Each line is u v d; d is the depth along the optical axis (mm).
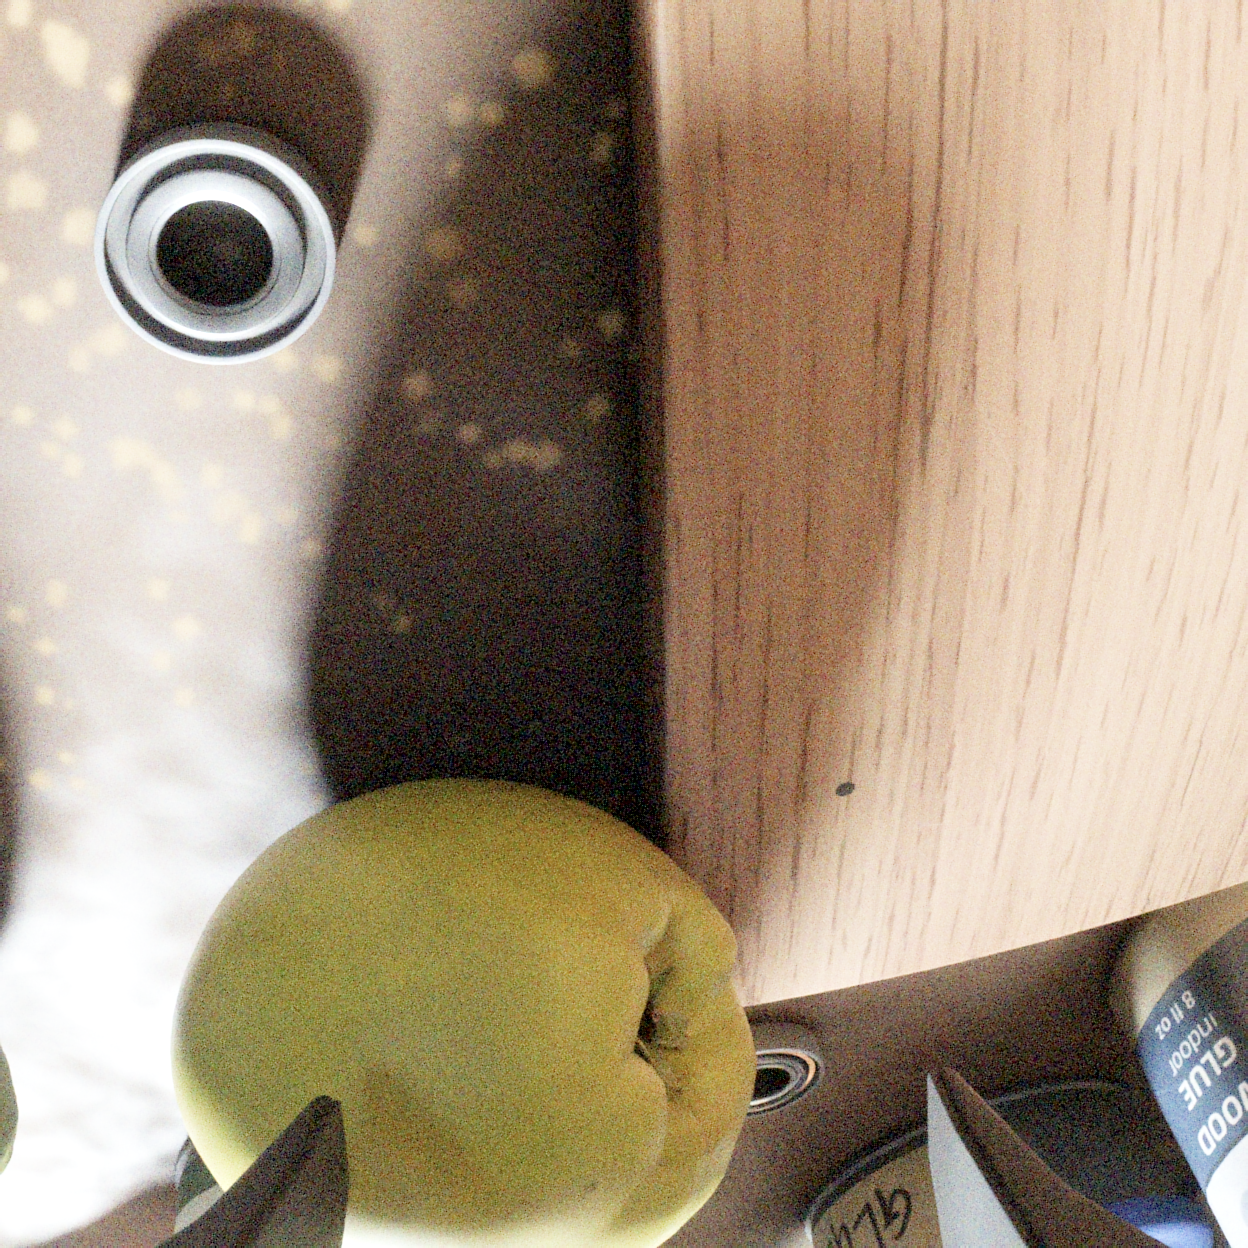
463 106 157
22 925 201
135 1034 216
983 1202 91
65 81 149
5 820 191
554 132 159
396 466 174
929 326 154
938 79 143
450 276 165
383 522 177
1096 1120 253
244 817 195
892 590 169
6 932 201
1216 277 158
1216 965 214
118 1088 223
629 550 184
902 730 180
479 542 180
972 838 193
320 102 154
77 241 157
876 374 156
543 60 155
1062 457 165
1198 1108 202
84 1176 236
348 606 182
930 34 140
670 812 180
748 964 198
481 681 190
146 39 149
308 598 180
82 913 201
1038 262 153
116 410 166
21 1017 211
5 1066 188
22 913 200
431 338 167
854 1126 259
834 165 145
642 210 157
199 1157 225
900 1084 254
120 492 170
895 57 141
